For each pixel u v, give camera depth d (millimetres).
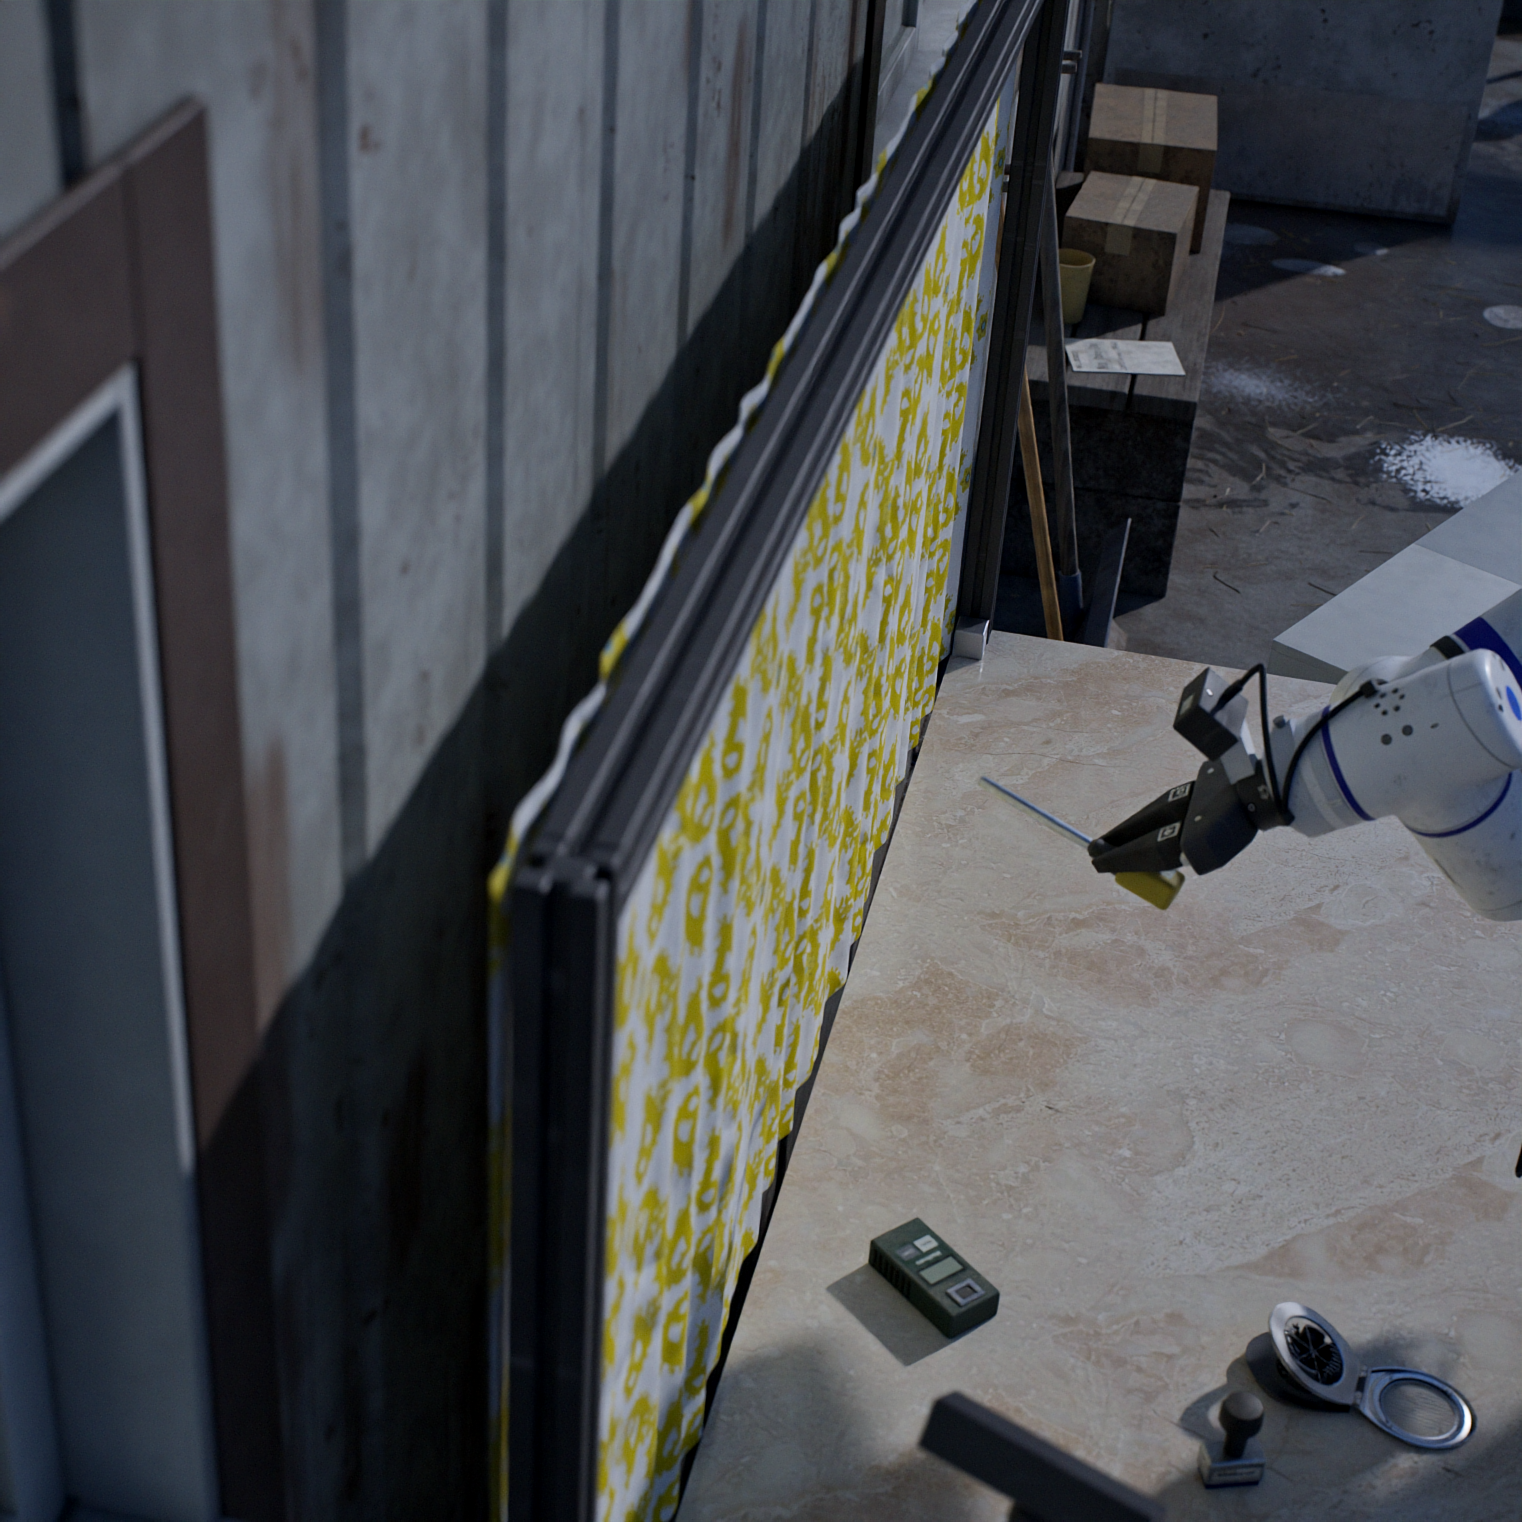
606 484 1650
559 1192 1178
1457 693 1976
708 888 1652
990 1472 1255
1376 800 2023
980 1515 1964
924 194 1842
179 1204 1062
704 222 1830
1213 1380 2098
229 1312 1133
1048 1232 2236
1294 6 6557
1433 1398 2094
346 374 1114
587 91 1439
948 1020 2483
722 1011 1788
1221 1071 2440
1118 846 2189
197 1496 1156
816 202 2329
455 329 1258
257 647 1052
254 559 1032
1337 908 2681
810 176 2272
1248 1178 2311
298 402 1054
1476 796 2021
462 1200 1571
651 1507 1850
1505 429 5693
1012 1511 1267
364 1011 1300
